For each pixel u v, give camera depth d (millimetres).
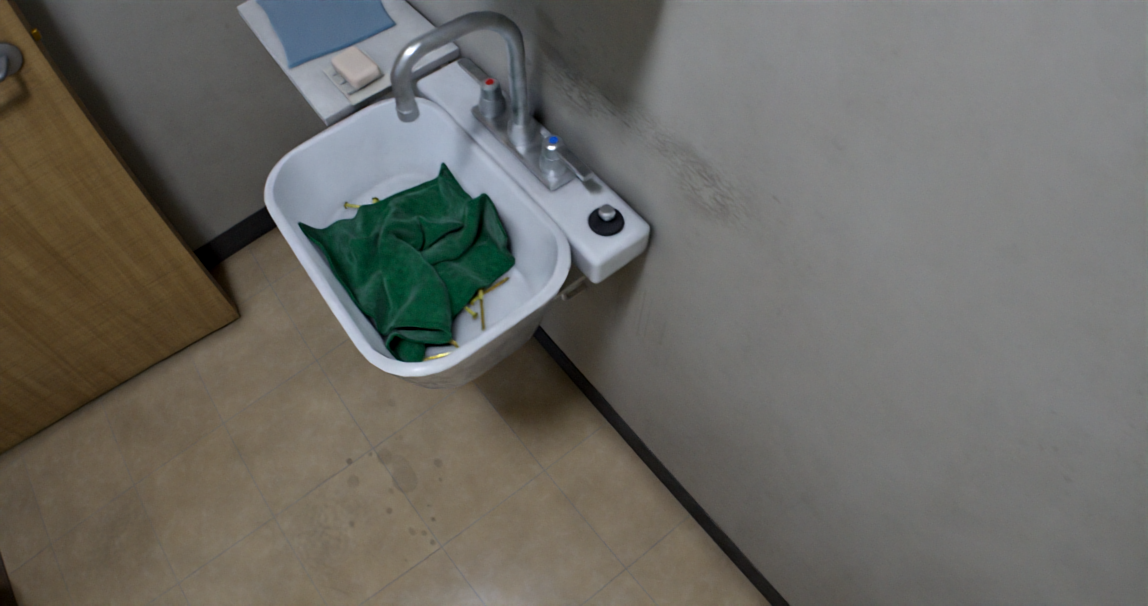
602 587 1442
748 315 839
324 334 1764
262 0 1180
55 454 1571
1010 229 448
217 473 1564
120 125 1369
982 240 476
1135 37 297
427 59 1079
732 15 566
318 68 1076
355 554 1474
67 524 1476
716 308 897
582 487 1560
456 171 1049
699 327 970
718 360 978
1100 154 355
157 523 1492
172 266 1495
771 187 663
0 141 1003
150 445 1595
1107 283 395
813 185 609
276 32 1125
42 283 1282
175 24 1299
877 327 642
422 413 1653
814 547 1059
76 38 1158
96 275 1367
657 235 919
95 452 1579
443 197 1082
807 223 647
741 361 921
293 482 1558
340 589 1432
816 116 556
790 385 847
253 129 1649
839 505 909
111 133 1365
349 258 1014
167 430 1618
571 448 1608
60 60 1163
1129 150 336
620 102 802
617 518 1522
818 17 490
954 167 463
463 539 1497
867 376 699
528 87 978
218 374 1702
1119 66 315
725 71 619
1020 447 549
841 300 668
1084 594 556
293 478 1564
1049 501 546
